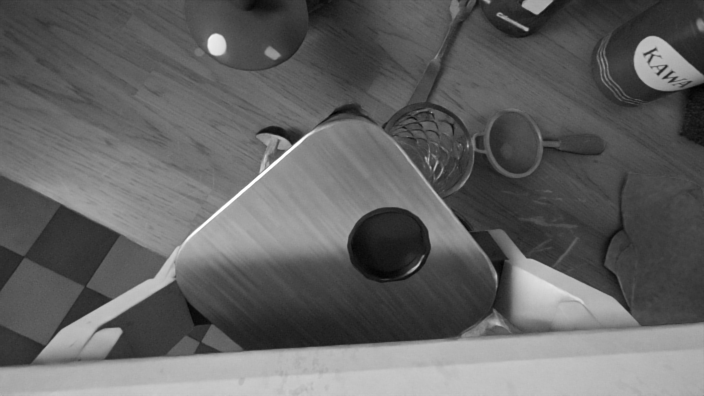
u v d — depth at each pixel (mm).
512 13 368
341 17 367
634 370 52
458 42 390
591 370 52
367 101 363
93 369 55
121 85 320
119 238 1112
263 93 343
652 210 409
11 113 301
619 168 411
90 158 309
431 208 72
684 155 431
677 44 328
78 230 1093
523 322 91
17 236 1061
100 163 310
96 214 305
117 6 327
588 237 393
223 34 234
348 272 76
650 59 354
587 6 429
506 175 350
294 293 77
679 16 322
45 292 1059
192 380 52
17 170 297
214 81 336
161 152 320
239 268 75
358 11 372
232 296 77
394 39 376
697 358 54
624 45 376
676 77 349
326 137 67
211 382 52
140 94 322
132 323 79
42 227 1076
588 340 58
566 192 394
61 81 311
